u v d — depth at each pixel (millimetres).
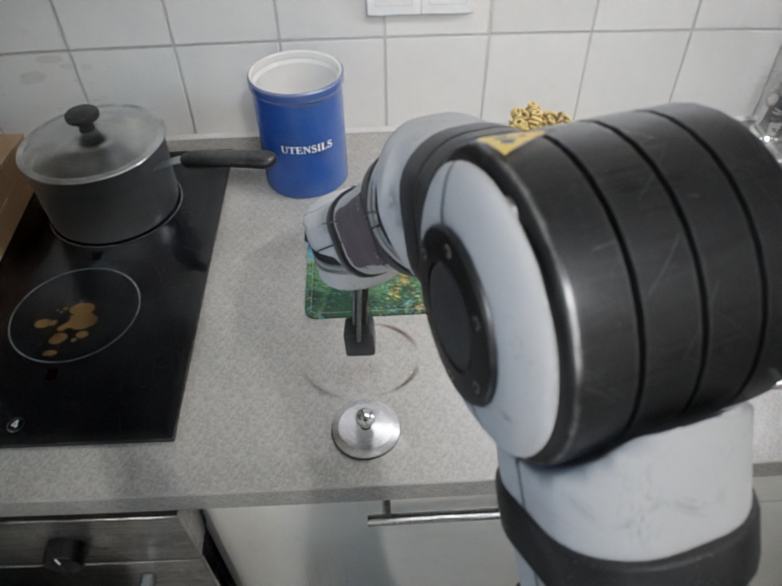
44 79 930
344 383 682
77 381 679
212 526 778
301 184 881
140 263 805
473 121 211
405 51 931
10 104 955
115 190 778
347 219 313
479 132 185
